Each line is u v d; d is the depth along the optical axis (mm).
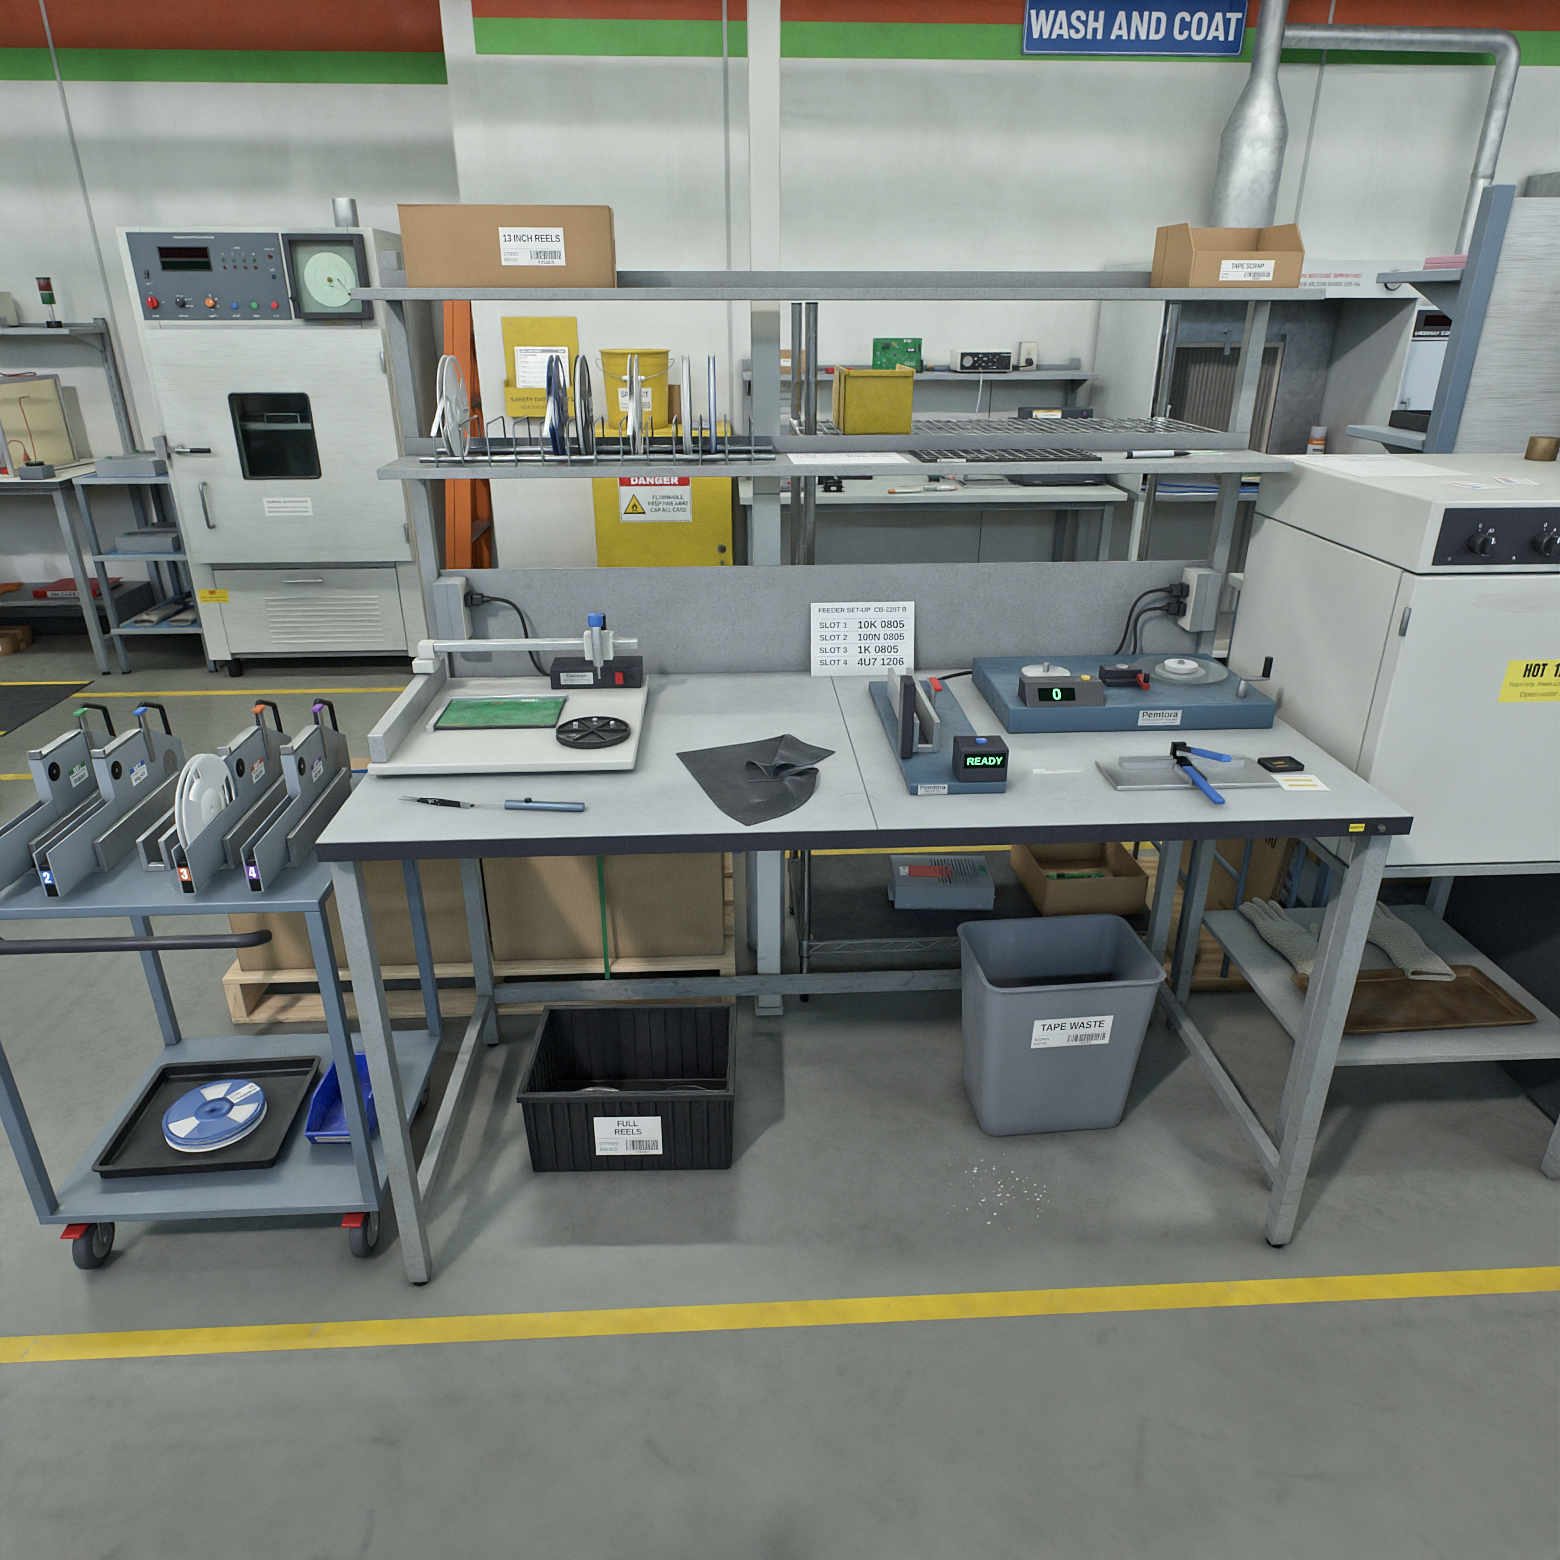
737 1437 1662
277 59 4764
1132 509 5112
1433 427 2201
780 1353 1795
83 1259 1906
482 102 4320
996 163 4503
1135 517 4382
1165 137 4498
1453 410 2170
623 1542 1521
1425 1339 1819
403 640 4983
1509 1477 1605
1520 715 1732
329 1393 1729
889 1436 1663
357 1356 1790
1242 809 1624
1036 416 4561
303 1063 2220
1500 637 1676
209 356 4410
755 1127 2289
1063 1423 1683
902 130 4437
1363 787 1698
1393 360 4270
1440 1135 2266
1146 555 2723
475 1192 2121
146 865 1735
